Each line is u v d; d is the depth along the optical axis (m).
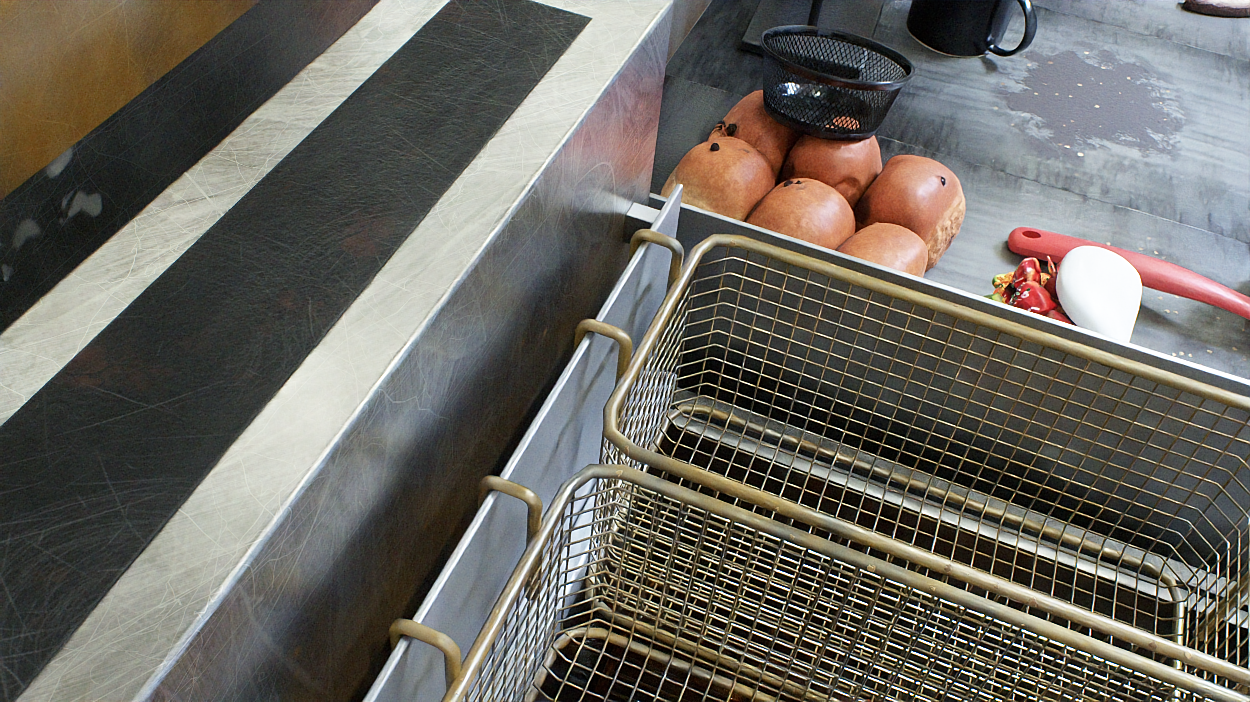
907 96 0.978
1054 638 0.443
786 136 0.824
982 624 0.459
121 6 0.436
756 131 0.820
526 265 0.468
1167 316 0.808
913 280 0.646
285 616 0.354
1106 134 0.962
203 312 0.380
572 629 0.567
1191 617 0.663
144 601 0.306
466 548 0.427
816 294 0.680
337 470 0.355
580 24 0.527
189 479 0.333
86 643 0.296
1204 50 1.076
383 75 0.485
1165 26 1.102
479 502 0.454
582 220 0.526
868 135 0.795
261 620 0.338
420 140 0.455
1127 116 0.985
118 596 0.306
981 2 0.986
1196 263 0.853
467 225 0.423
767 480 0.723
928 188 0.774
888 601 0.760
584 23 0.528
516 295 0.469
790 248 0.663
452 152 0.452
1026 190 0.899
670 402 0.693
